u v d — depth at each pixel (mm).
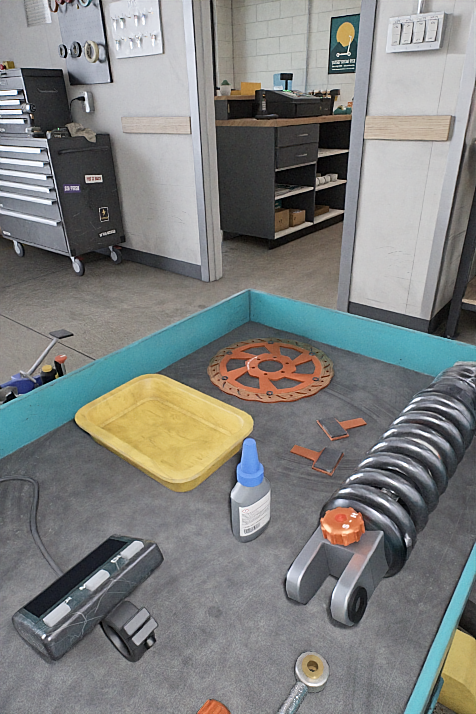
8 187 3215
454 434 378
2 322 2537
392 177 2048
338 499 313
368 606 304
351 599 262
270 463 427
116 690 264
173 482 375
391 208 2105
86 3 2648
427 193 1983
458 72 1746
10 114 3097
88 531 363
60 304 2749
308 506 381
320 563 299
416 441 357
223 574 328
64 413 486
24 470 426
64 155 2835
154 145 2865
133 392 502
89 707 257
